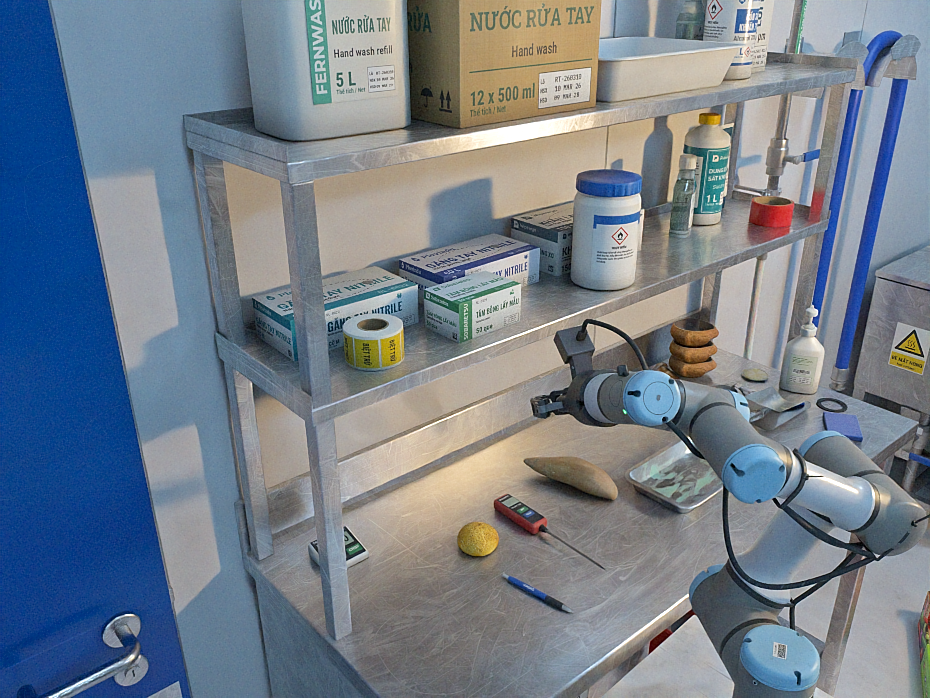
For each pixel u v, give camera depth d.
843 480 0.923
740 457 0.854
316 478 1.126
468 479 1.629
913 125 2.668
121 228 1.128
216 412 1.319
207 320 1.257
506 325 1.309
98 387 1.002
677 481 1.616
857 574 1.993
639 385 0.921
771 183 1.988
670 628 2.219
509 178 1.573
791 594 2.623
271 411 1.388
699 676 1.218
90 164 1.076
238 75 1.166
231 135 1.017
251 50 1.049
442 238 1.512
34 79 0.853
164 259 1.182
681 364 2.006
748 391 1.932
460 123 1.110
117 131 1.085
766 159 1.978
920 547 2.828
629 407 0.930
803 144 2.251
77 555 1.055
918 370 2.634
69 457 1.007
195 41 1.113
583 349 1.103
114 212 1.115
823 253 2.303
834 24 2.156
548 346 1.813
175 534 1.343
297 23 0.979
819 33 2.123
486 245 1.478
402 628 1.265
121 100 1.076
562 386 1.867
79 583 1.070
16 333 0.921
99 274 0.960
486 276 1.331
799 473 0.893
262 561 1.409
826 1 2.096
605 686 1.304
